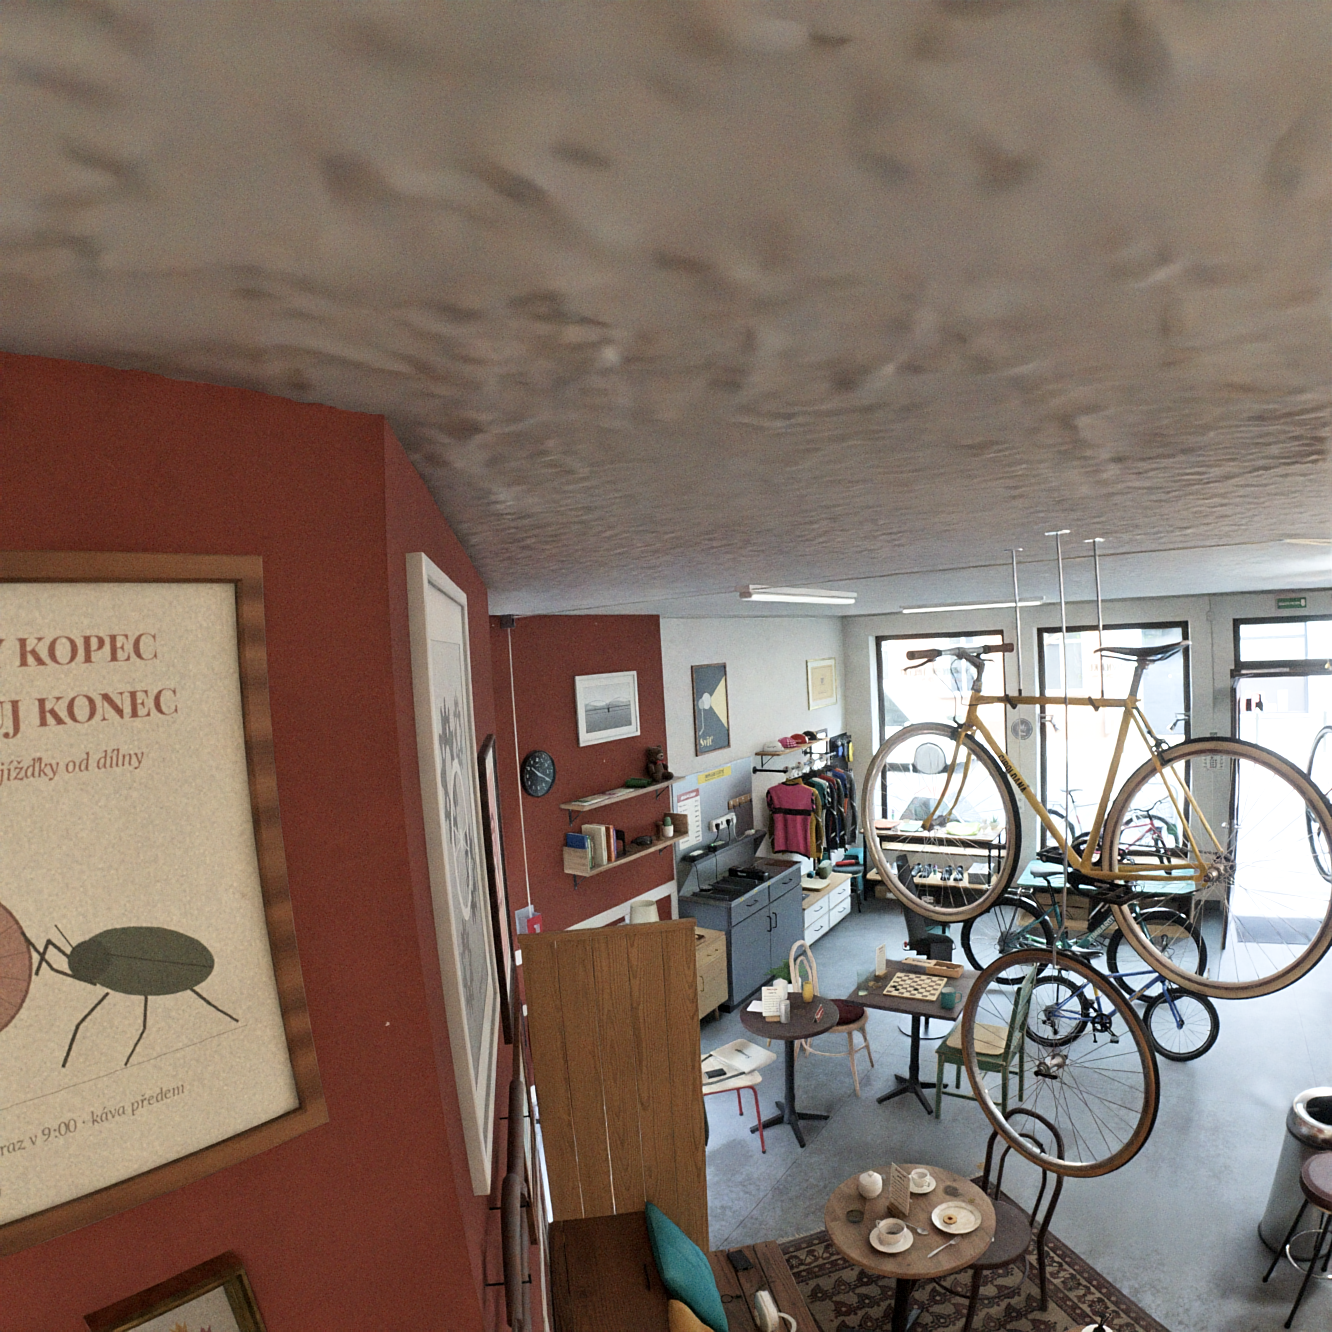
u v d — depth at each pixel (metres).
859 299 0.511
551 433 0.823
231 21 0.210
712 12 0.236
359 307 0.473
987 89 0.277
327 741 0.651
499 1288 0.936
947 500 1.358
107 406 0.494
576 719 4.939
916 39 0.249
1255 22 0.201
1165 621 6.640
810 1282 2.805
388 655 0.706
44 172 0.263
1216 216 0.357
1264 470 1.031
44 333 0.419
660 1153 2.555
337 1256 0.604
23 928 0.430
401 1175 0.675
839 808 6.966
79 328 0.423
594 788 5.059
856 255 0.442
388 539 0.718
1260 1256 2.327
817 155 0.337
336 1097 0.628
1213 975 5.030
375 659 0.694
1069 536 1.915
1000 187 0.355
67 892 0.458
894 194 0.371
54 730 0.459
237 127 0.272
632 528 1.535
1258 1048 3.927
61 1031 0.441
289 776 0.619
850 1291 2.720
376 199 0.349
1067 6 0.219
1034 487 1.236
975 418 0.818
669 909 5.692
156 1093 0.491
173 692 0.532
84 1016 0.456
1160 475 1.120
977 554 2.352
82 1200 0.424
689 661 5.993
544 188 0.354
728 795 6.379
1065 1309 2.380
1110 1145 3.393
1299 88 0.232
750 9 0.235
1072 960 1.812
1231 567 3.140
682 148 0.330
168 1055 0.504
